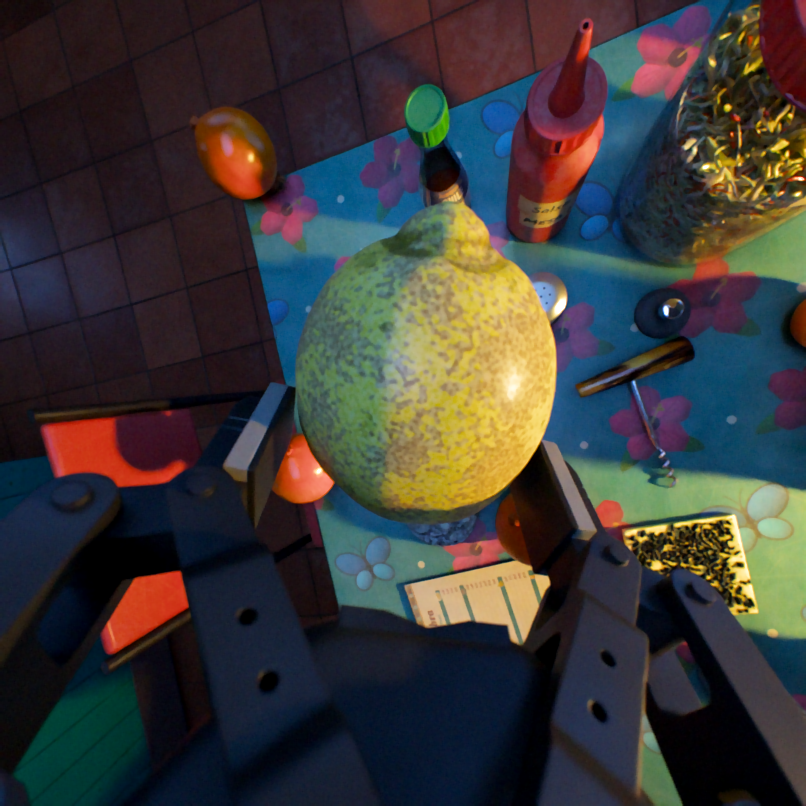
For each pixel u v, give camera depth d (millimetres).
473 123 386
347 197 421
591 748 51
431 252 80
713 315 358
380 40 1107
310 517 791
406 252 82
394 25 1095
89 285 1415
